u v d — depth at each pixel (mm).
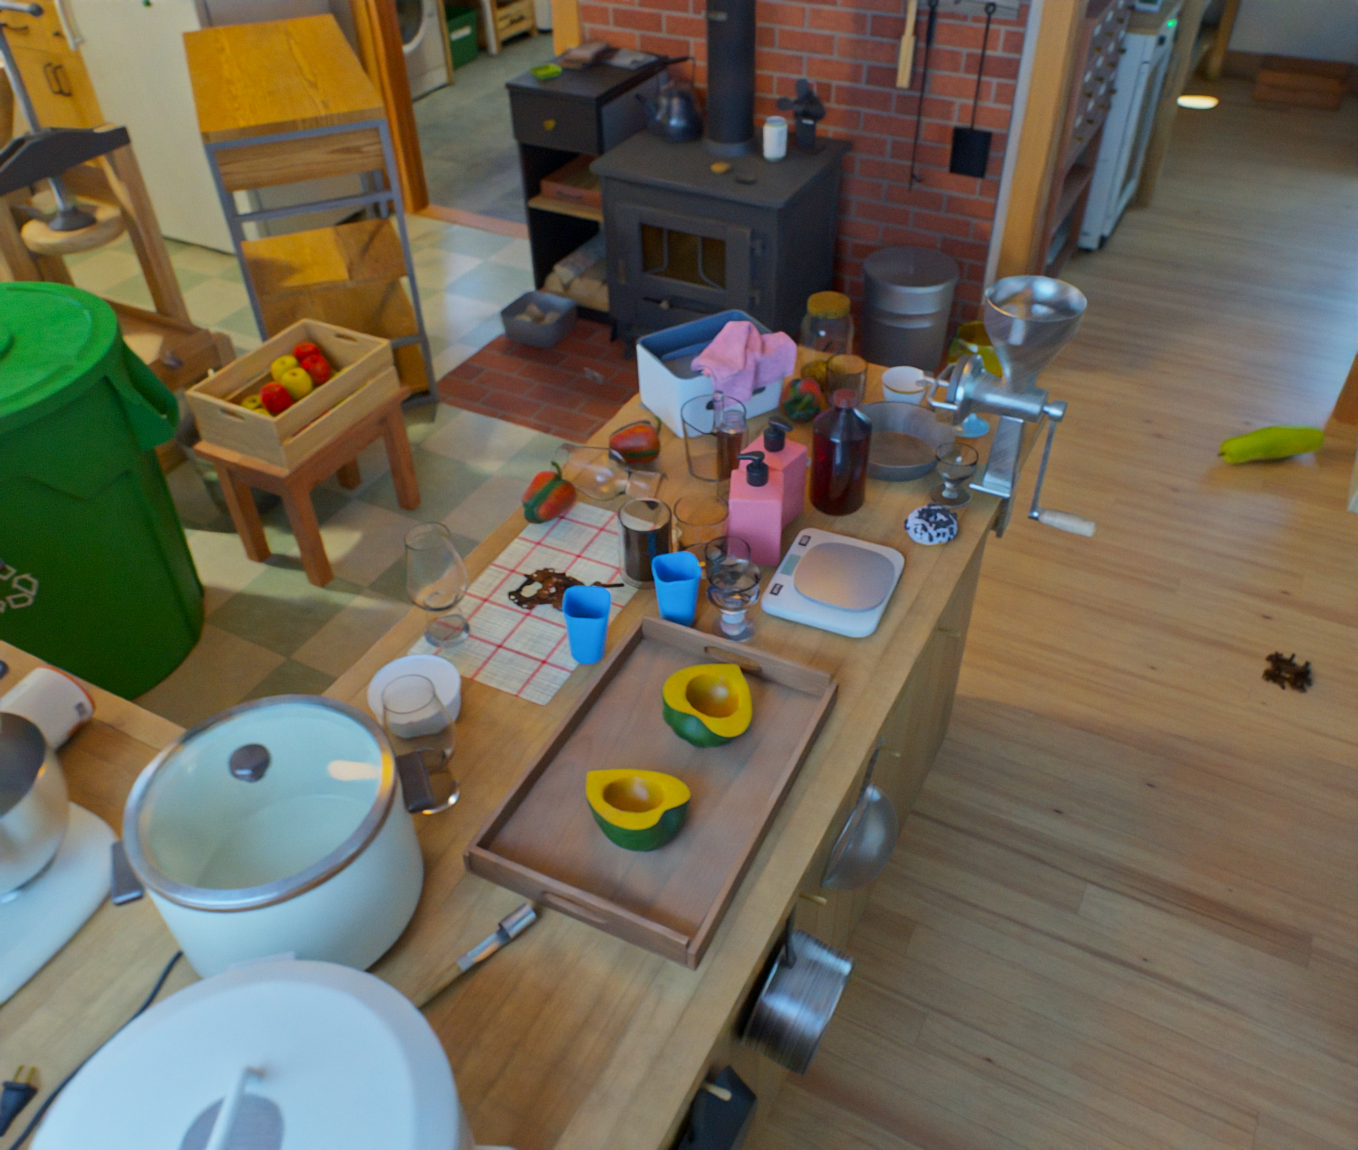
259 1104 890
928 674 2117
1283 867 2357
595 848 1331
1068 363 3923
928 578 1697
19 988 1217
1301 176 5133
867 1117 1985
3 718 1275
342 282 3460
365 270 3516
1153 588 3026
